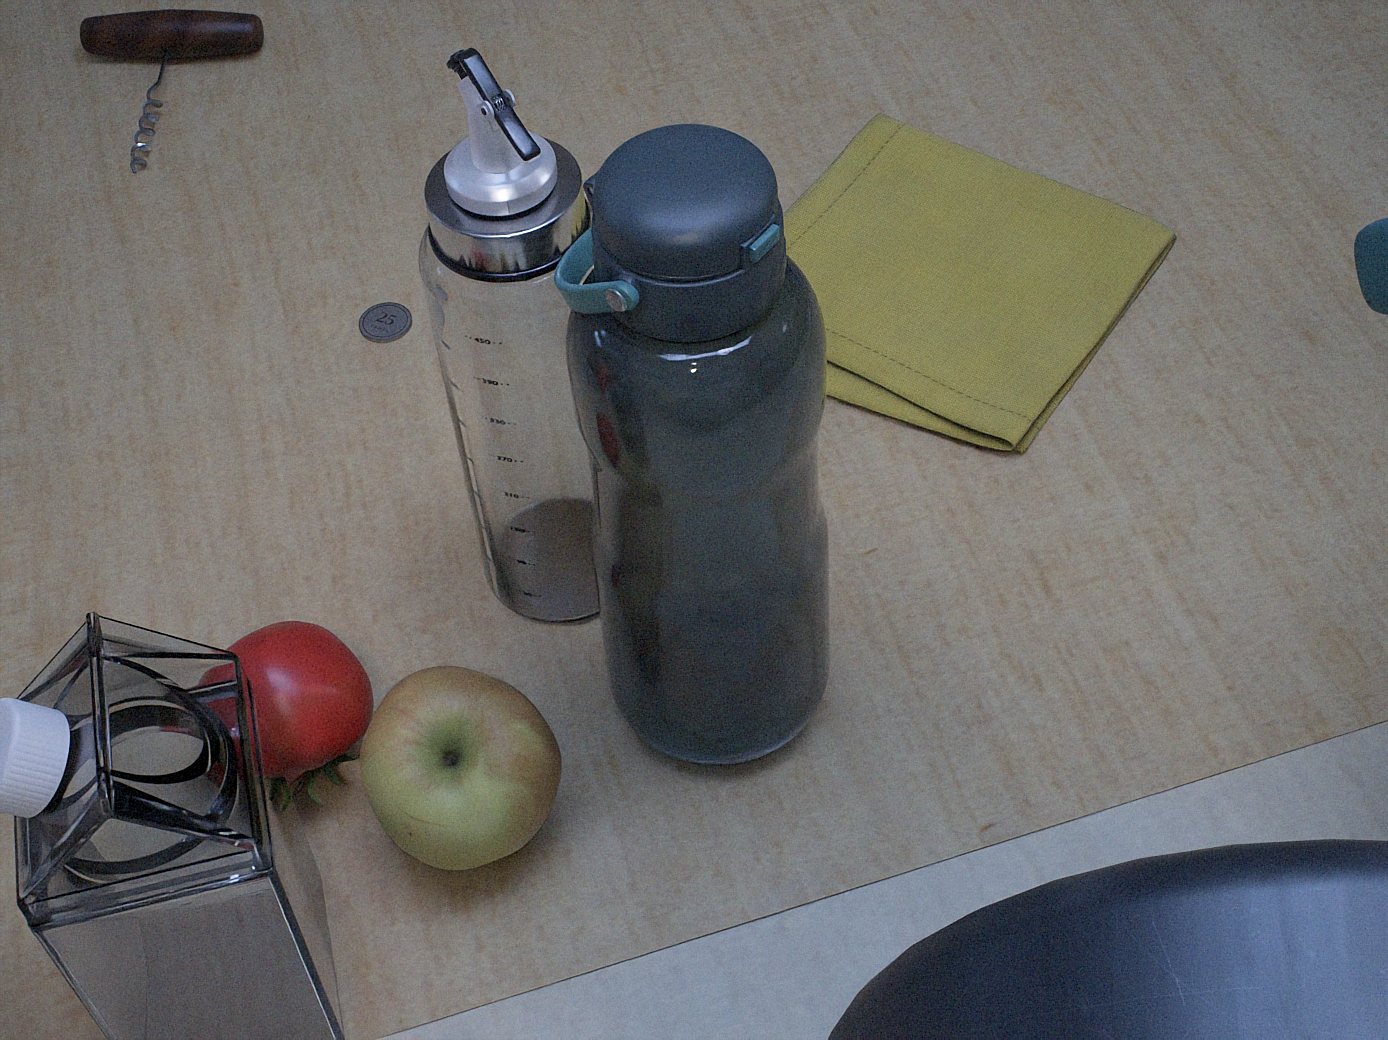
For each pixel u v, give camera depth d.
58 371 0.884
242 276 0.918
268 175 0.962
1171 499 0.805
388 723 0.675
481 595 0.792
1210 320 0.868
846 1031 0.225
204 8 1.051
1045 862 0.704
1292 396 0.837
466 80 0.617
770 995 0.677
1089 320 0.862
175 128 0.989
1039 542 0.794
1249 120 0.951
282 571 0.805
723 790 0.729
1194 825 0.711
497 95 0.616
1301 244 0.895
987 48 0.996
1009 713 0.744
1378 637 0.757
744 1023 0.671
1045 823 0.713
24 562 0.815
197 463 0.845
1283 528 0.793
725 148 0.563
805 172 0.944
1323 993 0.187
